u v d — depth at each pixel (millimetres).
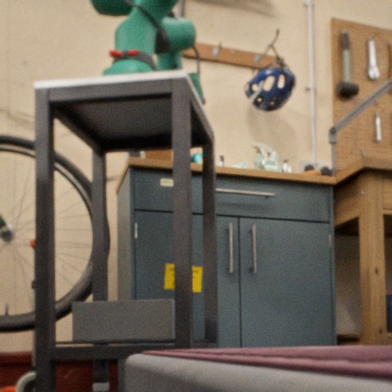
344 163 2644
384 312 2069
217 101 2458
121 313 1378
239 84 2499
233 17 2504
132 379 492
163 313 1366
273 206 2049
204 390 234
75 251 2212
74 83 1341
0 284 2111
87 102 1360
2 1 2161
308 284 2085
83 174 1816
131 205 1864
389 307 2190
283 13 2595
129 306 1377
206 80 2444
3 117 2143
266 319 2018
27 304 2142
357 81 2692
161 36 1689
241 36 2514
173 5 1528
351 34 2692
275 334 2028
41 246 1334
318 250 2107
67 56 2238
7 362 2058
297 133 2592
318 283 2100
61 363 2139
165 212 1938
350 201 2208
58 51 2227
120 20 2322
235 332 1973
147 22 1494
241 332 1982
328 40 2675
